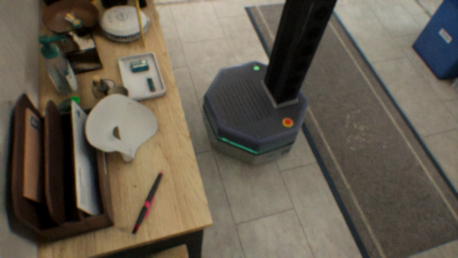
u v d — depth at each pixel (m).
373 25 2.415
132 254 0.742
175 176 0.731
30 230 0.608
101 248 0.632
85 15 0.956
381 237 1.538
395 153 1.808
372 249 1.502
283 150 1.620
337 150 1.774
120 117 0.730
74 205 0.663
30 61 0.798
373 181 1.696
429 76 2.186
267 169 1.668
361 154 1.778
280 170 1.673
